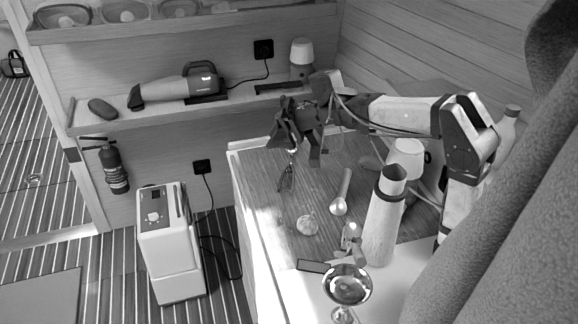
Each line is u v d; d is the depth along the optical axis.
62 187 2.407
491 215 0.334
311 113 0.963
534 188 0.303
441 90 1.391
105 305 1.829
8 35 3.399
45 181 2.446
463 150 0.734
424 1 1.438
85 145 1.838
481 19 1.279
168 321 1.770
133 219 2.160
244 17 1.451
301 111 0.975
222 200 2.254
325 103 0.927
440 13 1.396
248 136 2.052
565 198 0.240
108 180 1.888
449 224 0.860
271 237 1.097
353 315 0.853
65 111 1.724
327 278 0.867
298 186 1.248
